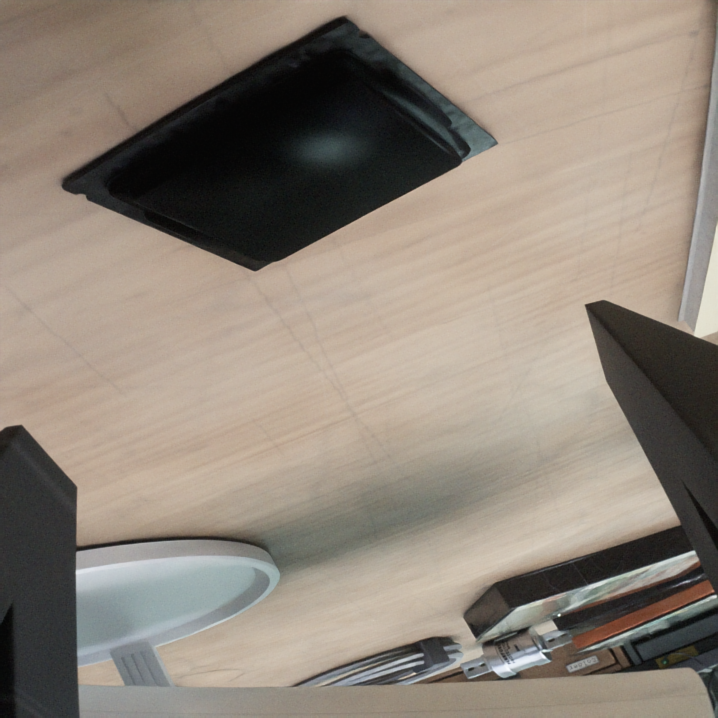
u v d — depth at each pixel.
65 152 0.117
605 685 0.240
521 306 0.197
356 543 0.315
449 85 0.129
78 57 0.104
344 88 0.116
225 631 0.376
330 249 0.157
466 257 0.173
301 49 0.112
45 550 0.089
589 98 0.141
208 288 0.156
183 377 0.180
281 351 0.182
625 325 0.080
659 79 0.141
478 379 0.224
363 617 0.432
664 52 0.135
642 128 0.152
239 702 0.246
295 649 0.456
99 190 0.124
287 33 0.111
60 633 0.087
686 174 0.169
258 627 0.387
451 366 0.213
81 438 0.188
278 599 0.353
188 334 0.167
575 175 0.159
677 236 0.190
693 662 1.916
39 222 0.128
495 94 0.133
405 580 0.388
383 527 0.308
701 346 0.074
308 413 0.211
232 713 0.239
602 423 0.283
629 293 0.208
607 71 0.136
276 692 0.254
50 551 0.090
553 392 0.247
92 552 0.242
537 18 0.121
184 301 0.157
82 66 0.105
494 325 0.201
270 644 0.427
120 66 0.107
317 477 0.248
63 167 0.120
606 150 0.155
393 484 0.272
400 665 0.541
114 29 0.101
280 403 0.202
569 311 0.206
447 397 0.228
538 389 0.242
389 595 0.405
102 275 0.143
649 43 0.132
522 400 0.245
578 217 0.172
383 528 0.309
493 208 0.161
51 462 0.094
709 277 0.198
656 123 0.152
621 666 1.996
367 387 0.209
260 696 0.250
